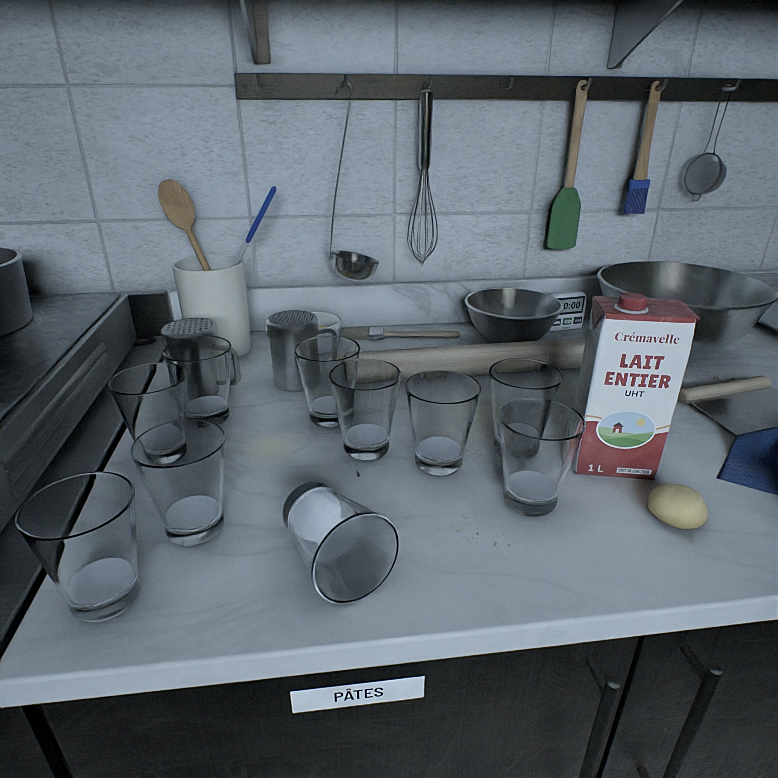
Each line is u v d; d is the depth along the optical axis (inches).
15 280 29.31
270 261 39.25
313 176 37.10
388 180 37.83
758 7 35.92
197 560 20.26
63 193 35.62
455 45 34.72
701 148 39.55
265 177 36.75
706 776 25.83
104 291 38.70
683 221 41.84
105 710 18.59
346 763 21.68
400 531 21.67
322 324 39.23
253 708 19.50
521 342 33.96
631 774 24.85
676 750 21.56
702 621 18.78
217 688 18.80
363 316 41.05
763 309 32.11
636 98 37.18
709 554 20.57
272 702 19.48
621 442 23.96
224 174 36.35
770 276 41.11
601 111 37.58
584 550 20.76
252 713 19.61
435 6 33.66
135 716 18.91
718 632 20.98
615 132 38.31
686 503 21.28
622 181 39.89
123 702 18.52
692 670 21.86
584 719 22.42
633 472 24.55
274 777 21.49
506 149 37.90
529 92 36.18
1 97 32.89
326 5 32.94
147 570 19.81
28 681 16.06
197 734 19.75
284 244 38.85
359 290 40.12
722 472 25.11
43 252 37.05
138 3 31.73
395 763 22.10
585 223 40.94
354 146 36.60
